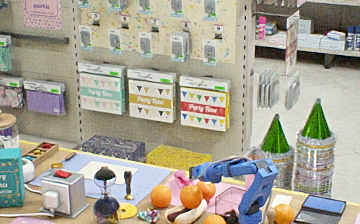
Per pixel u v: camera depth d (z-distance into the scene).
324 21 6.467
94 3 3.948
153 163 3.889
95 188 2.181
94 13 3.966
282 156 3.794
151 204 2.095
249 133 3.851
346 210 2.053
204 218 2.018
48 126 4.361
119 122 4.141
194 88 3.811
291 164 3.870
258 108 5.302
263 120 5.089
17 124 4.454
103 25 3.971
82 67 4.026
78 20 4.026
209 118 3.803
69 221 2.009
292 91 3.636
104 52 4.026
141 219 2.016
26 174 2.209
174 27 3.799
